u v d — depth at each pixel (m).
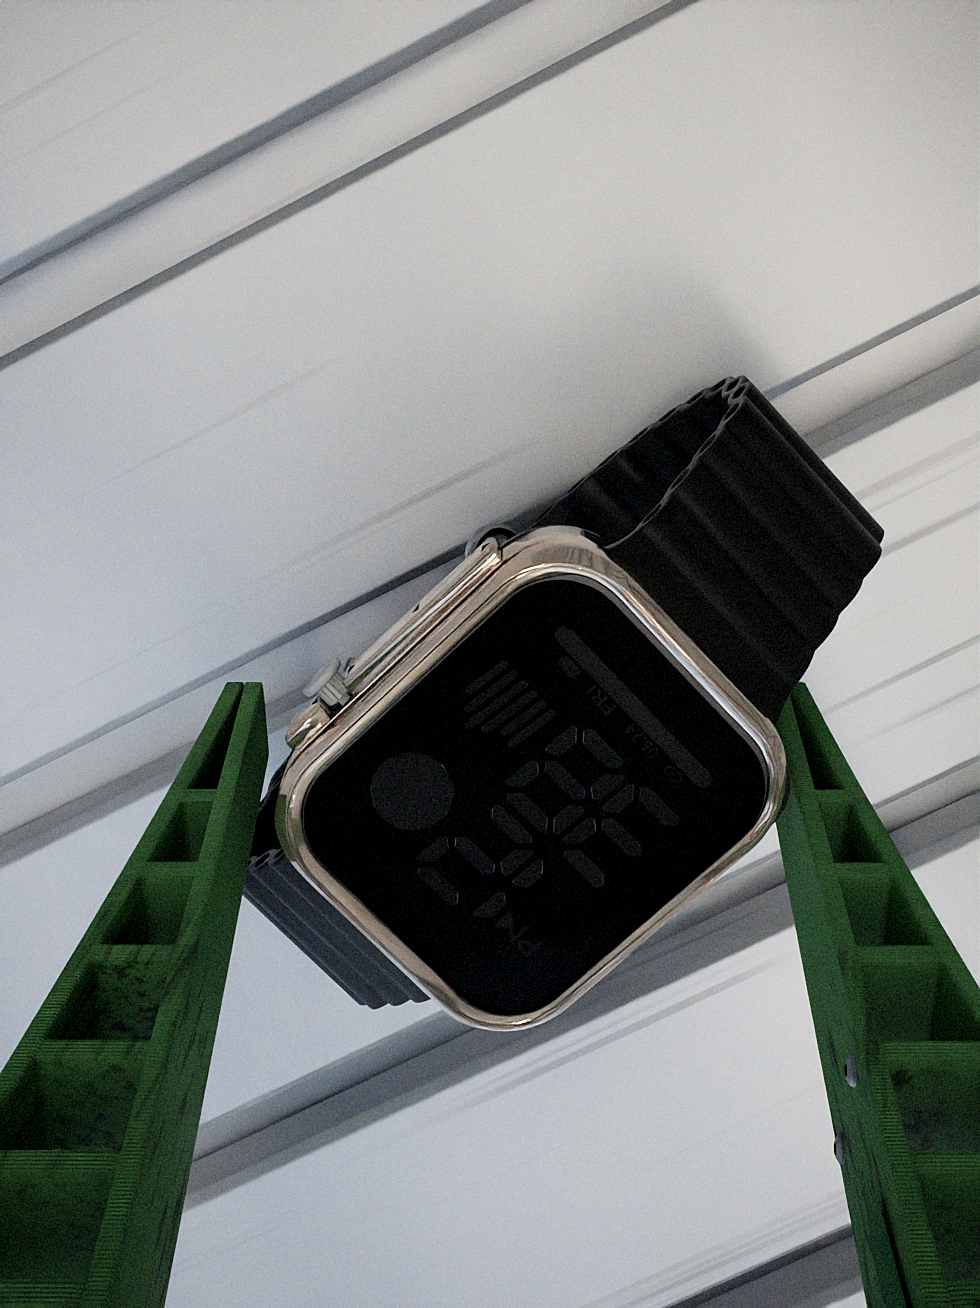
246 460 0.220
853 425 0.223
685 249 0.214
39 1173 0.130
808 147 0.211
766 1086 0.244
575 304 0.215
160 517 0.221
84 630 0.225
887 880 0.162
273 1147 0.249
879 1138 0.134
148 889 0.163
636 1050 0.242
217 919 0.163
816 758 0.183
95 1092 0.143
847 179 0.212
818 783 0.182
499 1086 0.243
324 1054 0.241
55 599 0.224
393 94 0.220
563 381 0.218
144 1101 0.136
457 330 0.216
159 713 0.240
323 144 0.221
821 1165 0.247
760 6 0.207
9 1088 0.137
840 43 0.208
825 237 0.214
